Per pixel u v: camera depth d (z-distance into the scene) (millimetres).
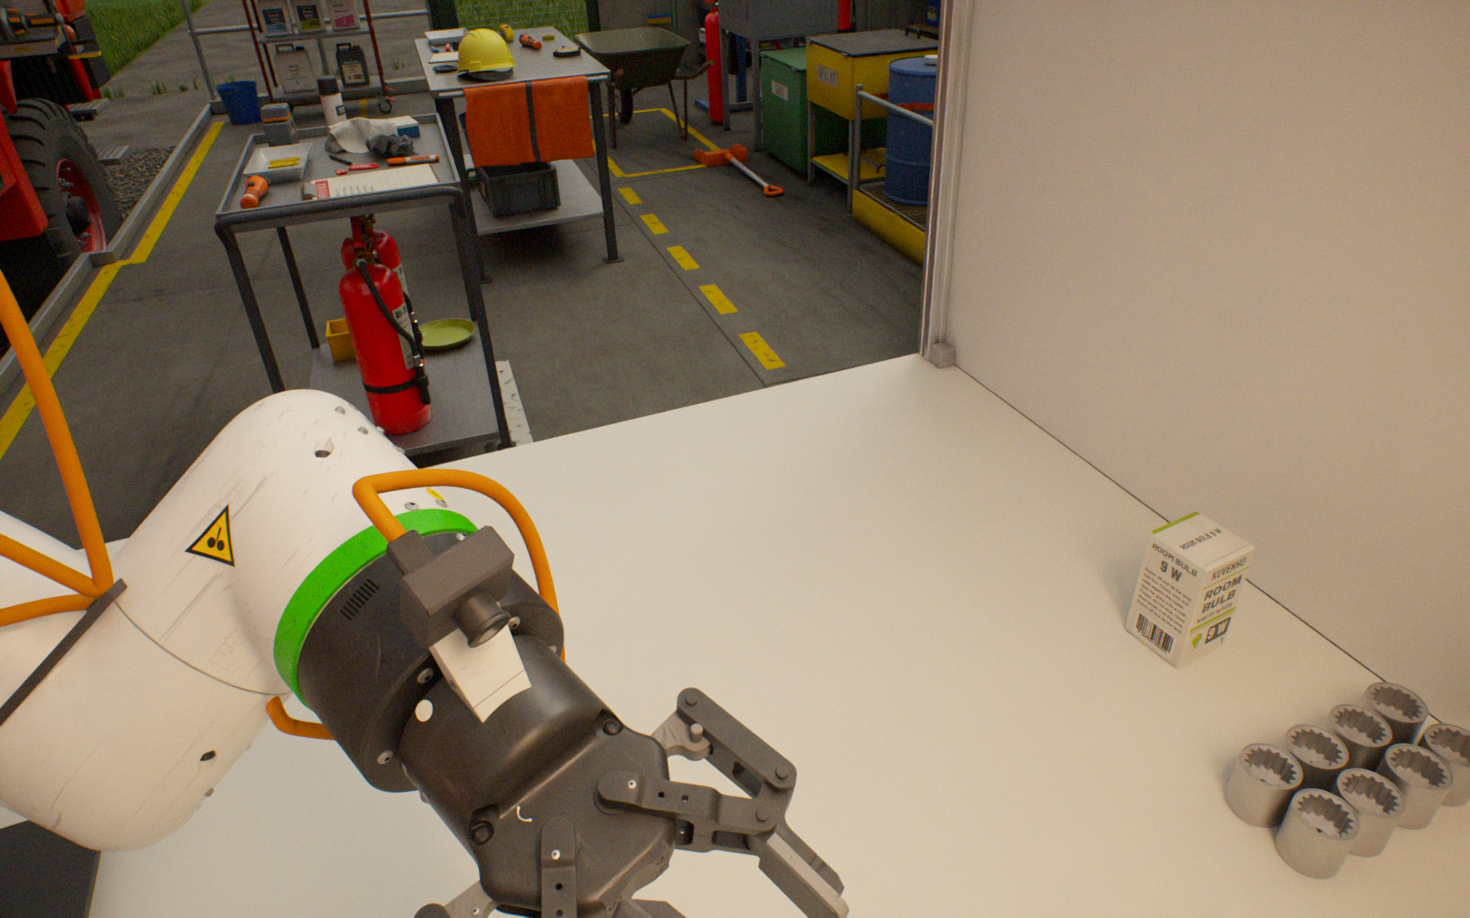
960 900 677
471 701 342
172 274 4233
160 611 398
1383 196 737
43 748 388
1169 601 843
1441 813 721
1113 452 1106
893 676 866
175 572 400
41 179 4430
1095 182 1029
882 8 8478
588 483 1155
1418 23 684
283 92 6781
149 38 14696
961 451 1185
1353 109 743
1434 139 692
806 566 1005
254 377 3312
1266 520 919
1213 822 723
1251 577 953
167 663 398
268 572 383
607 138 6017
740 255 4142
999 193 1191
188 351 3521
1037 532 1040
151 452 2899
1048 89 1063
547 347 3424
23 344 354
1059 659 876
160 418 3083
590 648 912
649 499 1121
